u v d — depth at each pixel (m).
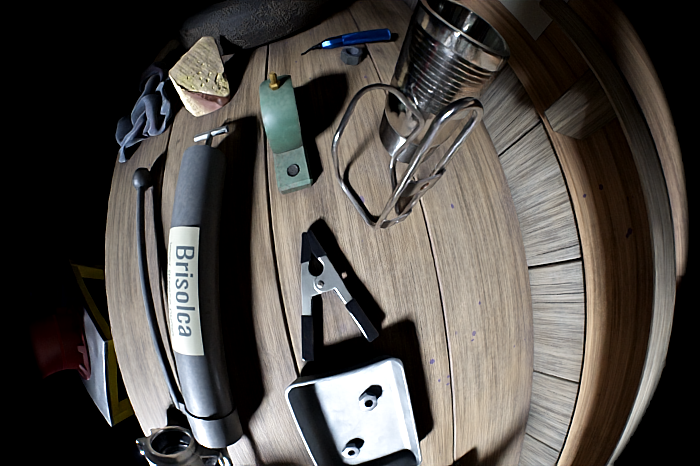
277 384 0.174
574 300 0.143
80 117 0.526
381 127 0.219
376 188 0.222
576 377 0.114
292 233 0.205
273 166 0.216
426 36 0.096
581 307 0.131
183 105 0.224
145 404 0.132
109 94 0.667
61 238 0.729
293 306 0.191
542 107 0.147
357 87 0.249
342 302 0.197
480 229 0.227
